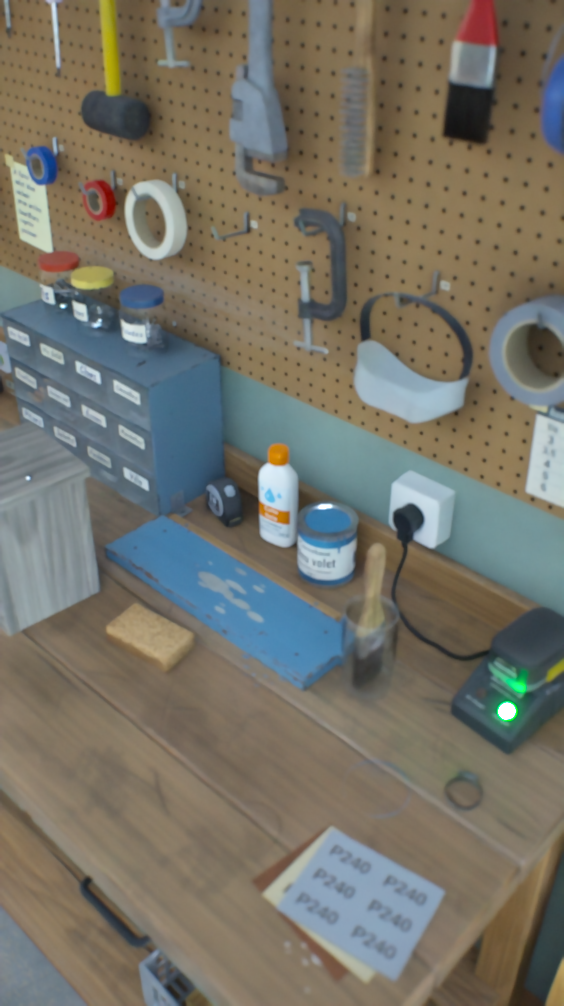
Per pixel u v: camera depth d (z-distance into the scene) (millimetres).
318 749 1145
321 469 1490
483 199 1053
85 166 1541
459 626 1328
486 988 1593
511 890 1019
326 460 1472
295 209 1258
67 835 1046
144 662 1267
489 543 1305
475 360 1156
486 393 1166
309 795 1090
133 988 1591
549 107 869
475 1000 1576
